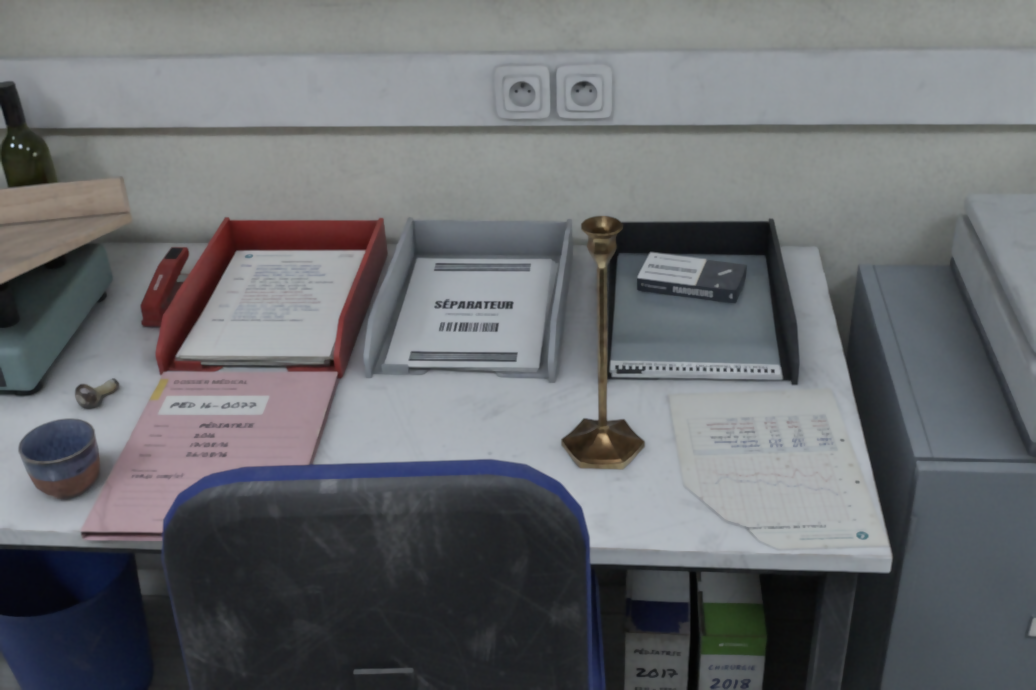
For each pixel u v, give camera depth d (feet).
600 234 4.290
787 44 5.685
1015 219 5.563
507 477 3.721
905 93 5.689
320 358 5.402
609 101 5.816
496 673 4.007
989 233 5.467
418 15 5.772
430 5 5.740
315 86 5.943
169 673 7.179
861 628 5.926
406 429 5.045
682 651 6.218
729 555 4.356
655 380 5.263
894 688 5.485
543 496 3.729
